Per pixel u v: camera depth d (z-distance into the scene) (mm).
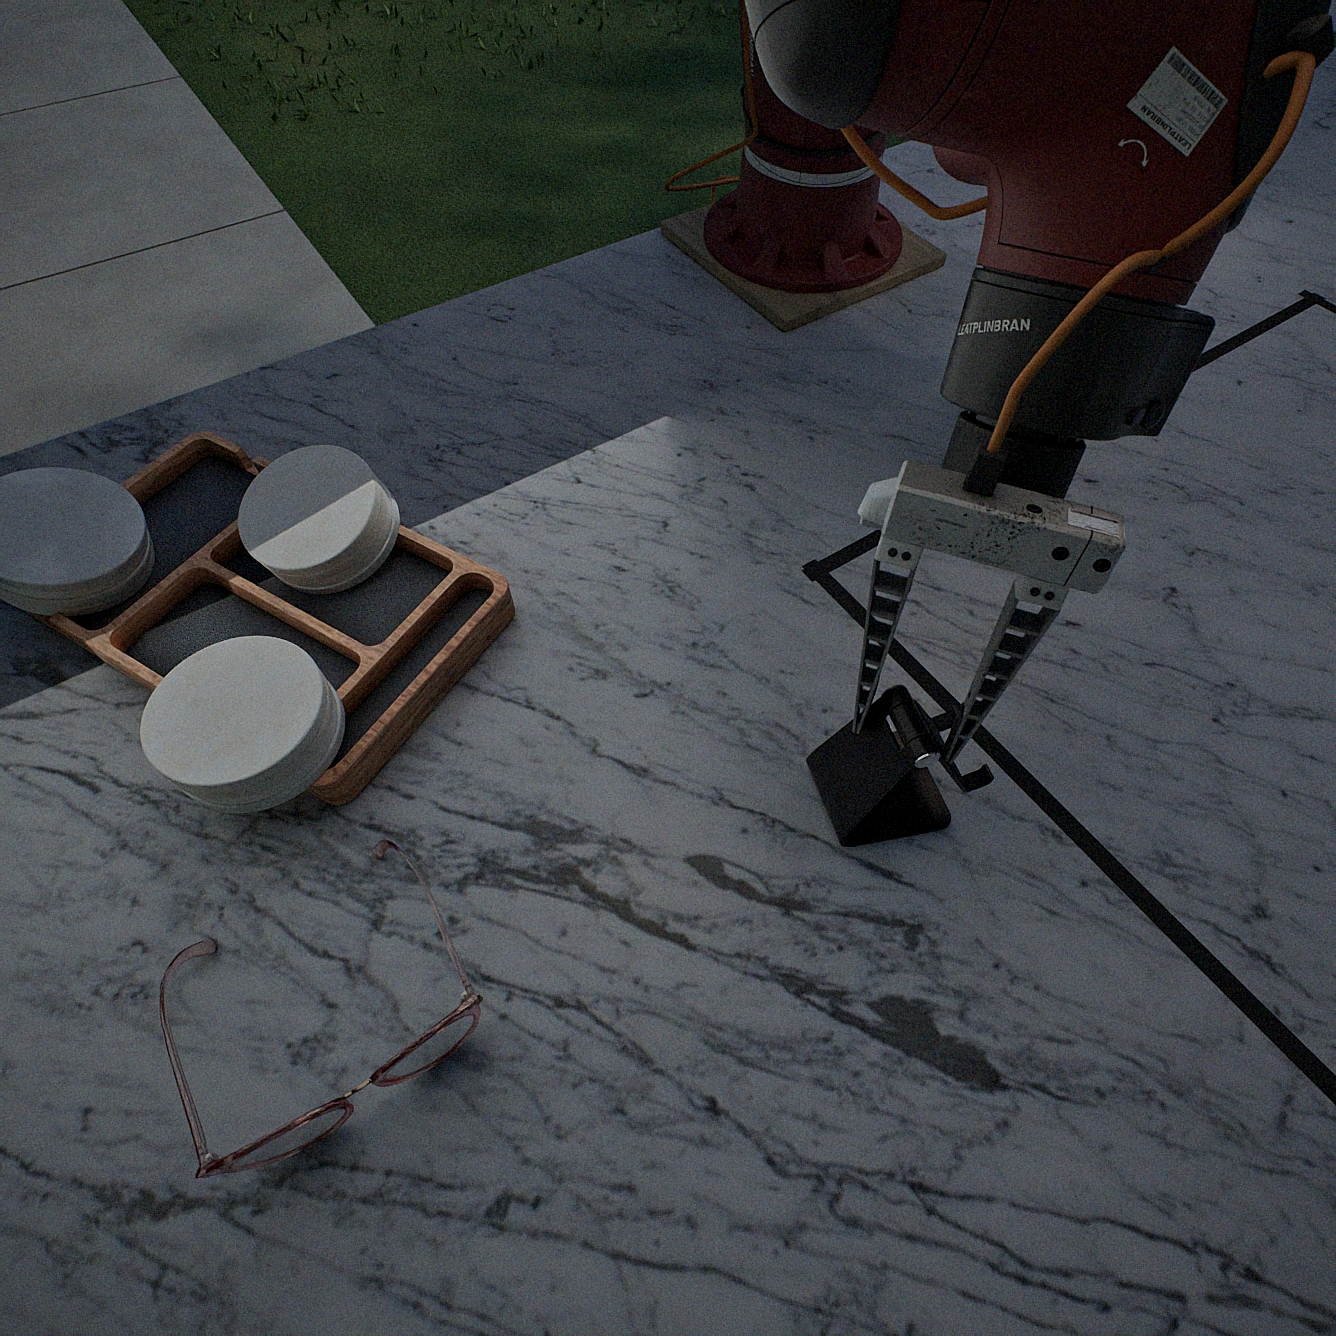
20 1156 390
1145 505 642
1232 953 451
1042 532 302
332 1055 416
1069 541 300
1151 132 255
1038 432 326
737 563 603
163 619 549
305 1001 430
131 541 538
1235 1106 409
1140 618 580
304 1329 356
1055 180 272
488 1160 391
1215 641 569
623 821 490
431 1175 388
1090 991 438
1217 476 662
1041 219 282
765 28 241
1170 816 496
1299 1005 436
